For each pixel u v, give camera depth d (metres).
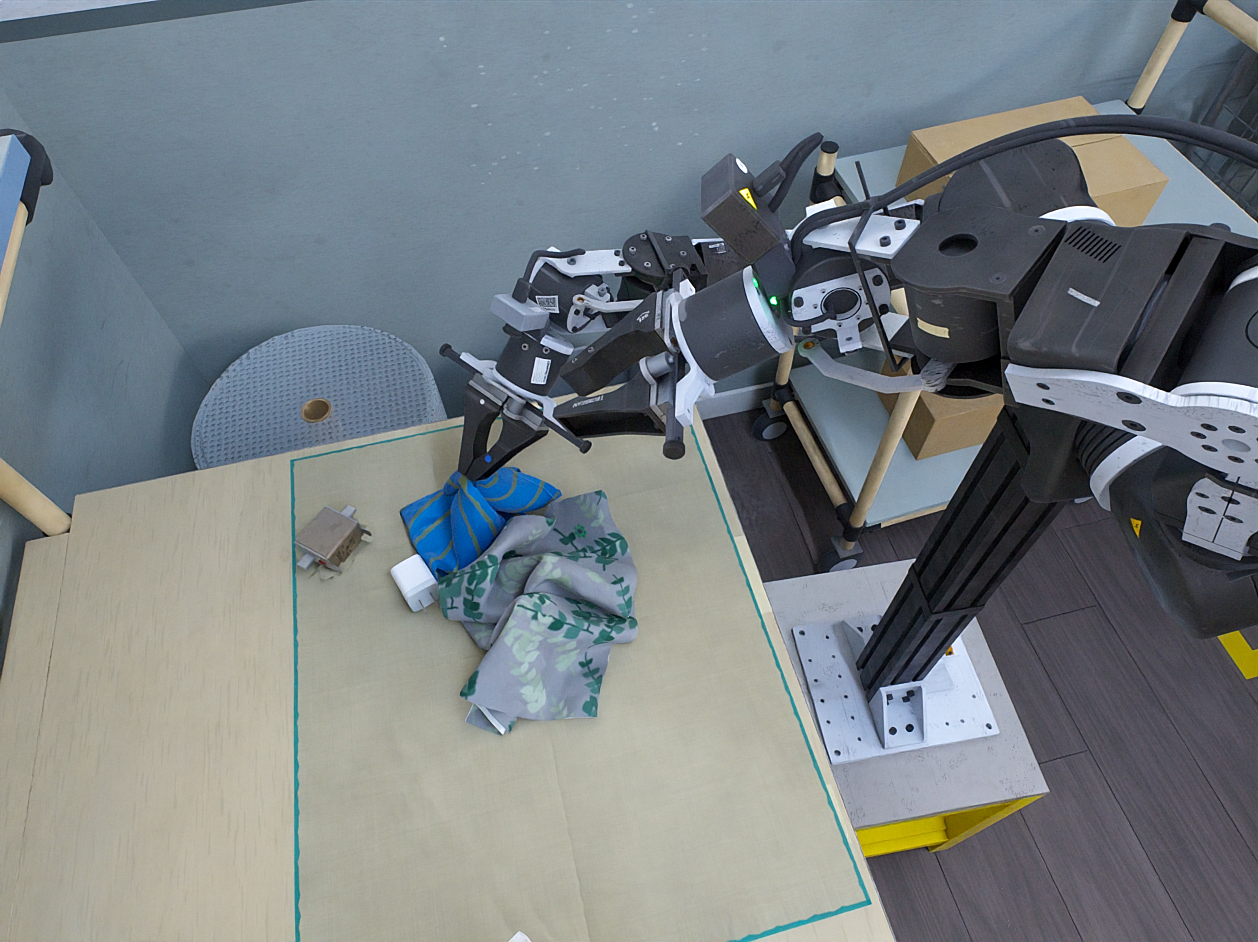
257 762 0.745
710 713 0.763
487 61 1.182
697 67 1.271
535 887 0.684
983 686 1.168
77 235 1.172
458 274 1.485
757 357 0.492
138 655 0.803
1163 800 1.525
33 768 0.745
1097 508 1.874
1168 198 1.310
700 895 0.679
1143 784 1.541
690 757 0.741
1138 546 0.519
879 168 1.362
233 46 1.083
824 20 1.259
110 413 1.155
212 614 0.826
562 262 0.711
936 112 1.454
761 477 1.933
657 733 0.753
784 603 1.243
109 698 0.780
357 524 0.848
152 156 1.175
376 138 1.236
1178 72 1.516
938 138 1.241
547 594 0.768
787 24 1.250
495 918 0.672
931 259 0.399
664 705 0.768
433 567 0.822
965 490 0.771
